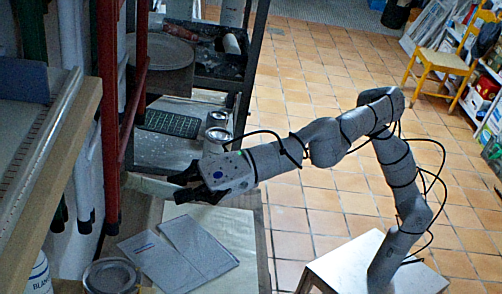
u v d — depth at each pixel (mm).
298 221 2938
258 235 1460
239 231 1458
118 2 588
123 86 1009
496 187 3617
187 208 1500
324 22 5909
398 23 6025
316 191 3203
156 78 1105
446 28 4821
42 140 302
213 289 1269
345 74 4771
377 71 4974
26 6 531
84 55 970
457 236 3078
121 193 1505
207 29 1538
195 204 1521
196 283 1268
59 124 335
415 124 4187
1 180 276
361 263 1693
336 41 5461
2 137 307
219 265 1330
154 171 1630
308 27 5676
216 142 1577
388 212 3151
